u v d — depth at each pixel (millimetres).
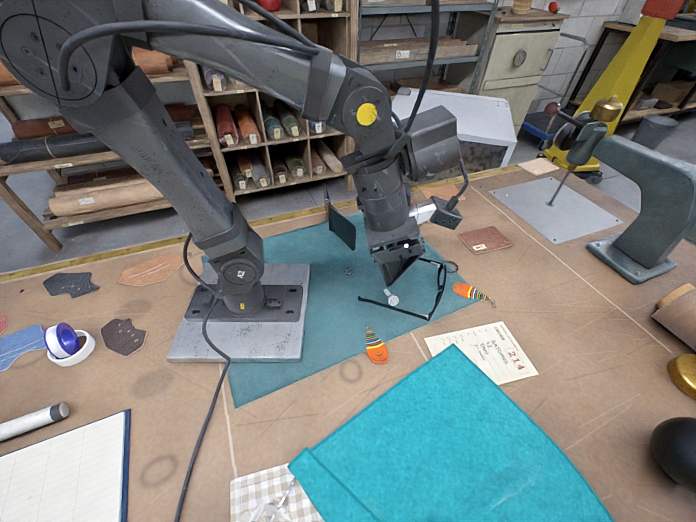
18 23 209
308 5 1571
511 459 392
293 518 349
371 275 606
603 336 525
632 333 530
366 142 327
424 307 556
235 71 262
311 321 530
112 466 373
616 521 355
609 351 505
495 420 426
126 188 1849
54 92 240
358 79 288
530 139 3072
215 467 382
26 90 1338
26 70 227
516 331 527
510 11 2190
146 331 508
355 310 548
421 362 484
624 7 2799
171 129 312
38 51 221
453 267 628
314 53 261
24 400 431
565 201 802
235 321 505
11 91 1323
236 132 1831
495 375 471
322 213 743
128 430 405
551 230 718
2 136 2842
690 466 344
